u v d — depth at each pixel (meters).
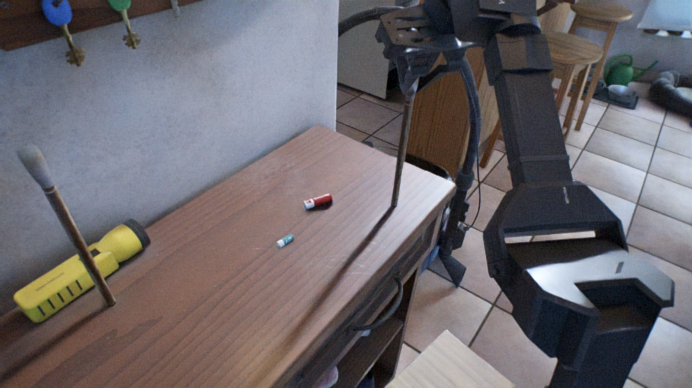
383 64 2.564
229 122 0.719
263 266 0.602
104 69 0.514
